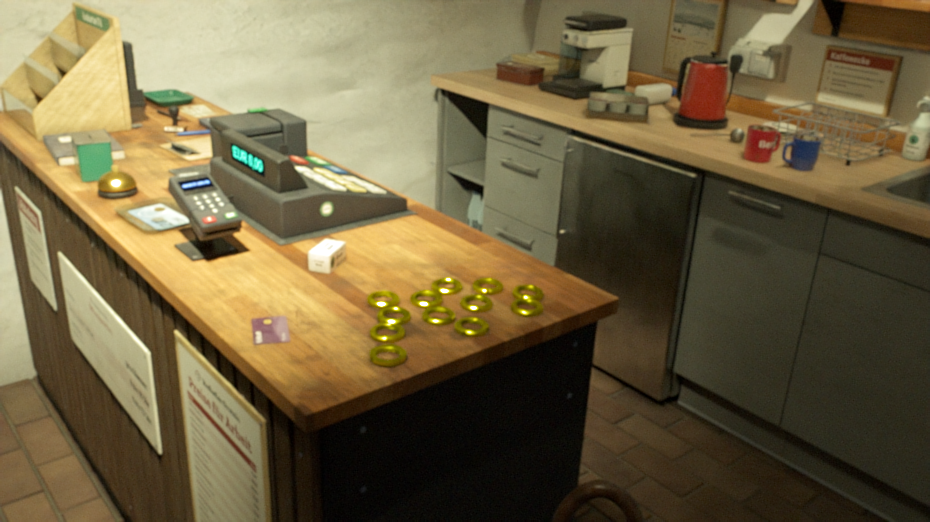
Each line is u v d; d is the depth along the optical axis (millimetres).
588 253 2929
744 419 2694
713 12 3010
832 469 2484
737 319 2552
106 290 1780
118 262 1659
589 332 1463
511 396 1382
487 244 1649
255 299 1384
